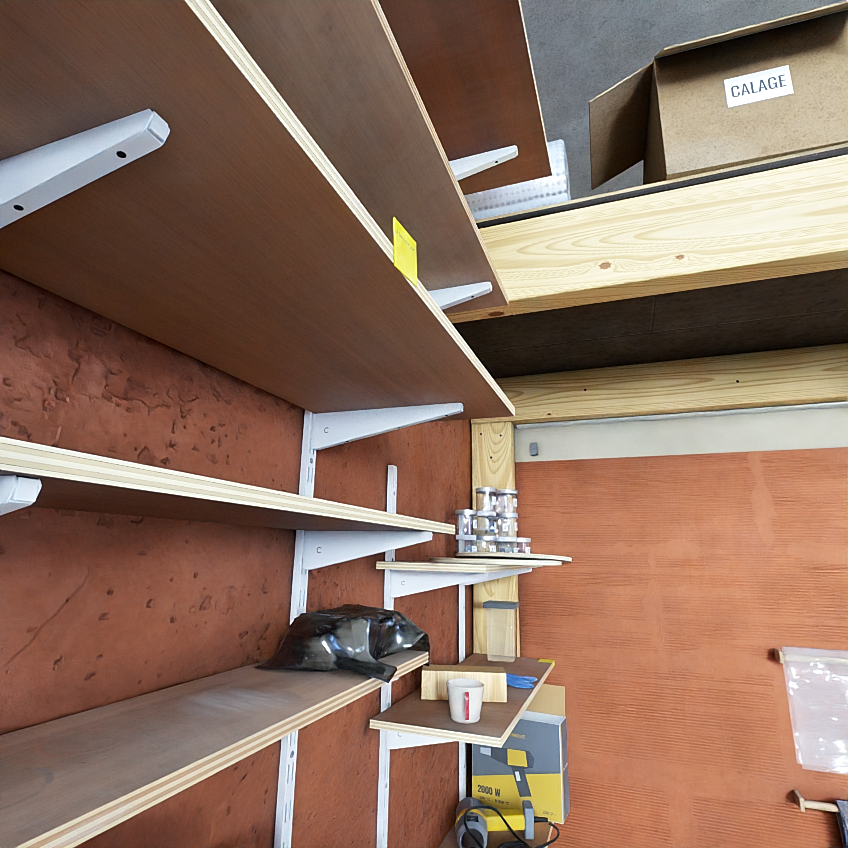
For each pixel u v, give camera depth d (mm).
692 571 1678
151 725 466
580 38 1474
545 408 1893
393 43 471
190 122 297
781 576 1593
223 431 731
